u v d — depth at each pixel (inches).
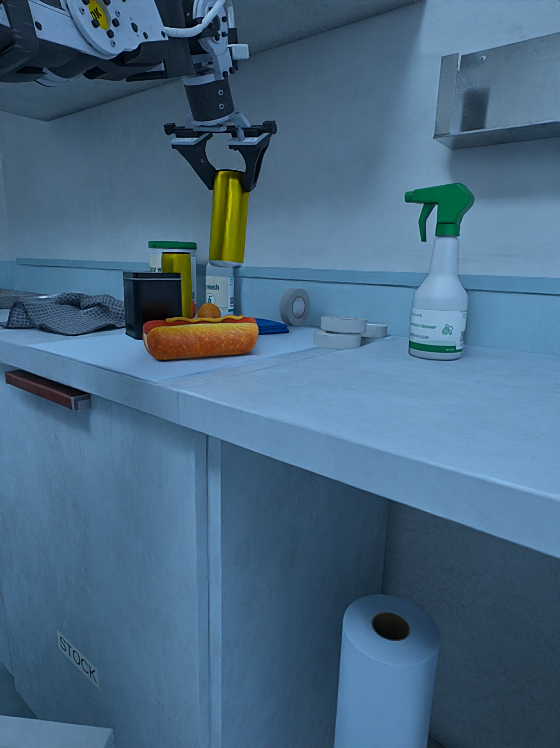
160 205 46.42
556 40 24.59
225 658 22.20
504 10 25.95
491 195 27.91
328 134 33.83
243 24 31.85
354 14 30.18
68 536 28.33
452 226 23.83
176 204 44.96
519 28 25.66
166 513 21.39
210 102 23.07
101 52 14.98
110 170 50.48
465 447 13.03
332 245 35.16
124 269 51.66
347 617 22.30
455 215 23.64
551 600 29.16
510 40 26.01
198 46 21.41
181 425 18.29
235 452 20.24
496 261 28.35
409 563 35.03
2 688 44.72
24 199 63.32
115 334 30.12
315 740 31.98
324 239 35.50
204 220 43.01
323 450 14.15
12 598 36.63
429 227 30.49
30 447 29.60
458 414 15.91
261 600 23.80
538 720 30.95
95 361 22.11
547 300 27.03
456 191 23.41
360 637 21.13
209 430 17.27
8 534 34.76
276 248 38.45
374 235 32.94
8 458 32.22
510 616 30.94
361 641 20.91
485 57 26.71
